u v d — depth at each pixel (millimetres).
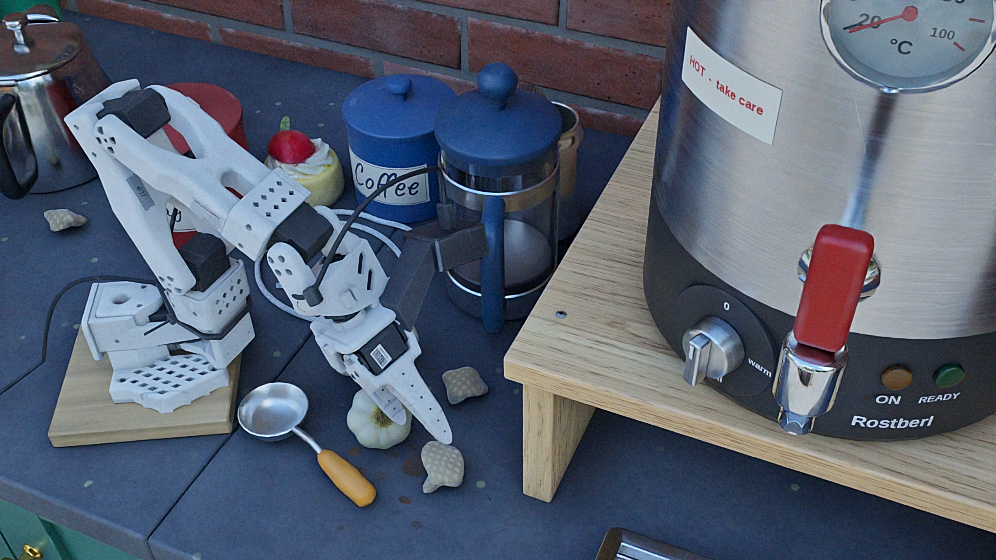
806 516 722
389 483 750
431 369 833
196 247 726
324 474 757
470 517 727
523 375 638
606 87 1057
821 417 568
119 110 645
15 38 990
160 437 781
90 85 1004
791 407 447
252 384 825
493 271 760
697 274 570
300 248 645
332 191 984
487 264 756
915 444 580
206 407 785
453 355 845
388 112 924
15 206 1005
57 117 981
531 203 793
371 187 954
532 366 631
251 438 783
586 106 1086
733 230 528
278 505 737
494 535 715
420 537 715
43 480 757
